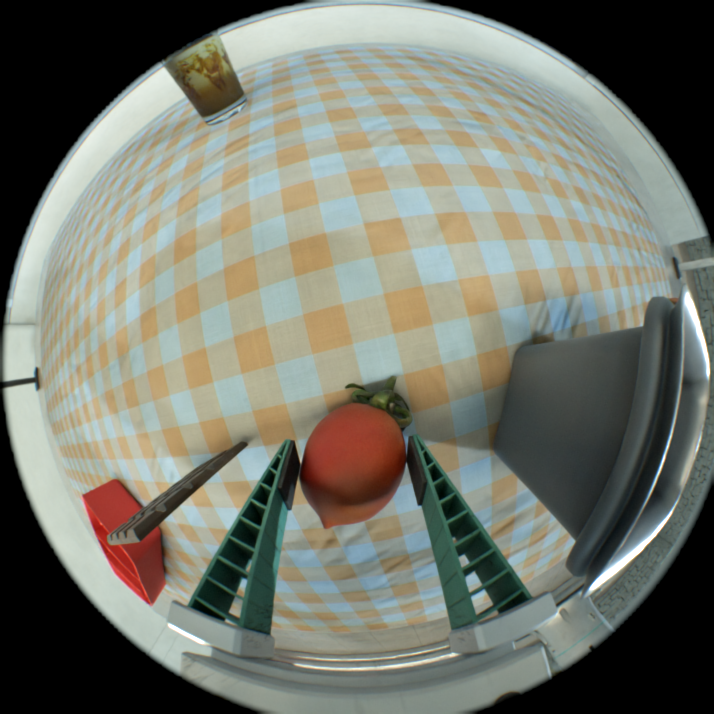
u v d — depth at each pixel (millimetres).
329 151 147
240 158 145
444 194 152
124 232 143
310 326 156
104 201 133
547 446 97
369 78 138
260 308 154
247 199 148
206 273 151
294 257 153
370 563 169
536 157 149
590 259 157
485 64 129
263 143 144
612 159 145
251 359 156
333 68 134
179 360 155
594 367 73
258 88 133
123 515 121
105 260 143
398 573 171
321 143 146
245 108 137
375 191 151
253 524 66
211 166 144
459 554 67
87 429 155
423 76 138
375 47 126
